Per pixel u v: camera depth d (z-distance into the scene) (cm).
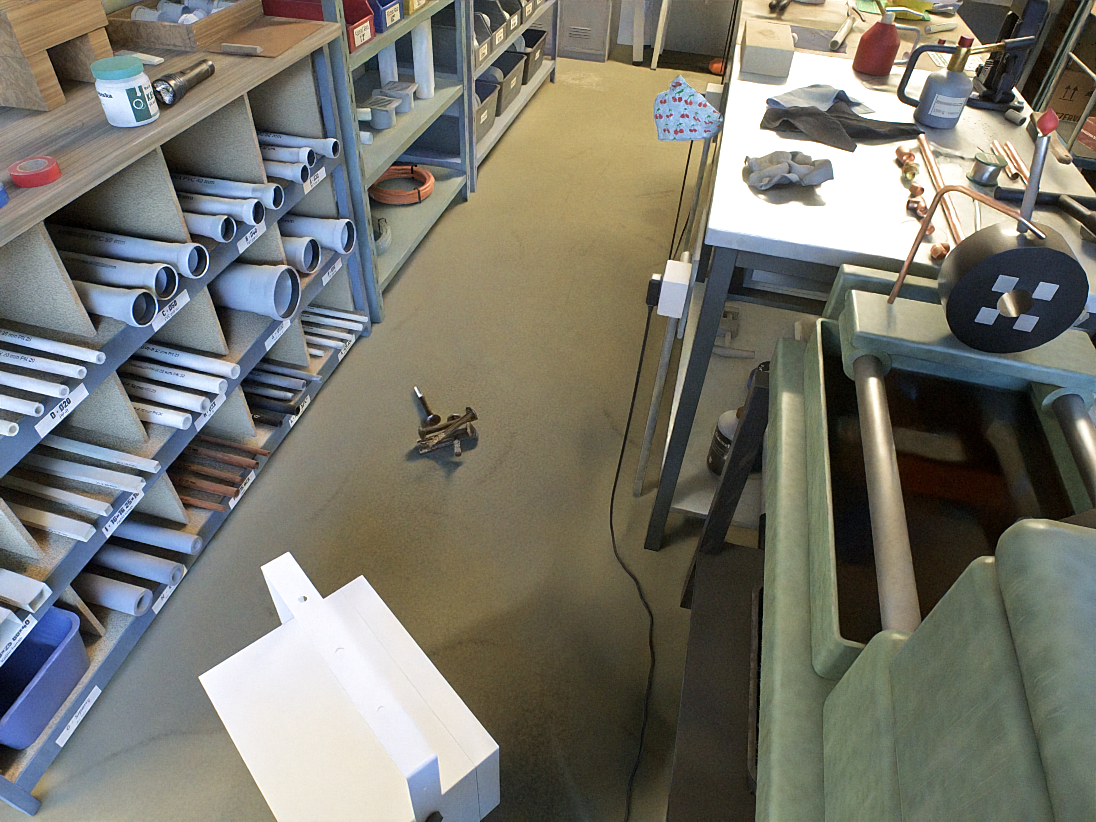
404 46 260.9
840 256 101.8
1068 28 334.0
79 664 122.4
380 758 95.2
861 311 85.3
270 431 172.1
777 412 94.8
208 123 146.1
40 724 115.9
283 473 175.4
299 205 188.1
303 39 146.0
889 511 66.2
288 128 173.0
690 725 112.8
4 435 98.0
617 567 159.7
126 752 125.1
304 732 97.2
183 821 117.5
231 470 162.4
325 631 92.0
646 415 196.8
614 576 157.9
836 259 102.3
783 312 207.1
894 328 83.0
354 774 93.5
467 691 137.1
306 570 155.3
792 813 57.8
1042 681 32.2
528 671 140.7
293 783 92.2
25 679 123.5
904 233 105.6
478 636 145.8
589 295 238.6
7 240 88.2
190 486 156.8
